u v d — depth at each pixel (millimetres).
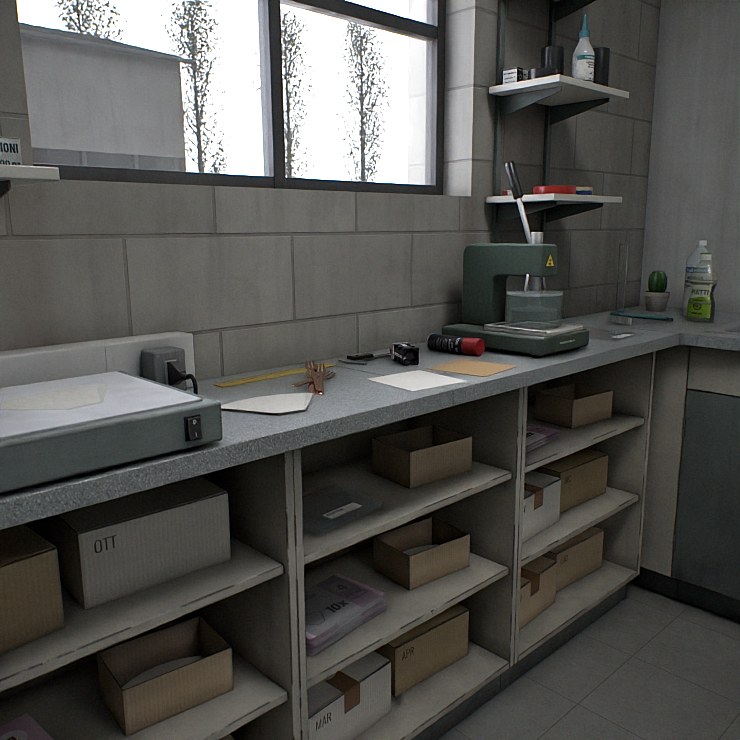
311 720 1425
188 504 1197
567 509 2122
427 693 1690
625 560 2306
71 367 1242
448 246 1986
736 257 2555
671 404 2192
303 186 1740
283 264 1601
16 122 1183
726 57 2487
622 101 2530
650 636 2122
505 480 1701
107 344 1282
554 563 2076
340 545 1342
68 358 1236
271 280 1584
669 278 2741
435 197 1920
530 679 1924
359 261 1760
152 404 994
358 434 1823
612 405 2261
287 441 1114
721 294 2611
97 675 1353
